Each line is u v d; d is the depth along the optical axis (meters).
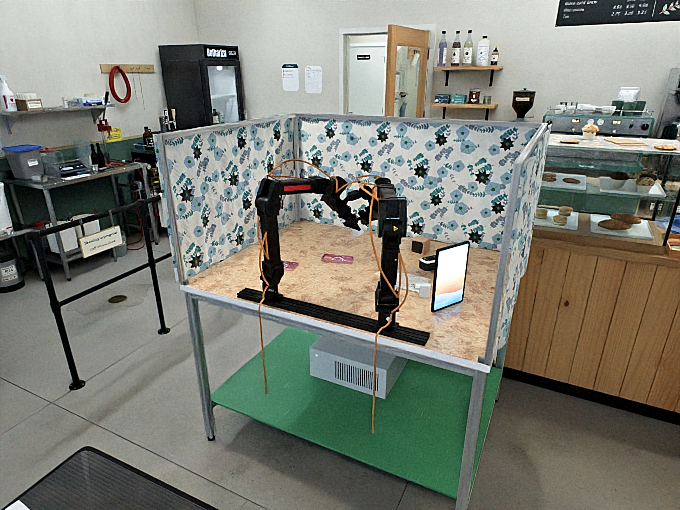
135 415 2.426
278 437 2.274
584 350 2.390
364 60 7.461
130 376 2.733
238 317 3.370
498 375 2.356
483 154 2.121
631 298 2.199
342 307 1.728
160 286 3.859
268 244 1.656
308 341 2.657
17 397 2.569
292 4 4.785
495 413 2.423
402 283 1.907
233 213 2.178
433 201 2.327
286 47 4.986
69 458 2.161
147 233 2.901
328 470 2.086
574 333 2.383
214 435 2.261
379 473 2.070
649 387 2.305
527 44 3.941
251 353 2.943
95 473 2.072
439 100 4.245
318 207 2.637
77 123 4.335
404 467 1.818
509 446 2.214
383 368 2.136
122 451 2.200
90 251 2.553
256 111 5.453
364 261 2.138
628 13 3.564
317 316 1.650
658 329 2.192
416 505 1.919
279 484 2.018
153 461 2.142
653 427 2.329
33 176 3.691
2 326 3.277
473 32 4.099
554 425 2.342
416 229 2.405
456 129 2.140
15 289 3.799
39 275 4.081
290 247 2.311
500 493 1.972
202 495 1.970
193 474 2.072
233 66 5.208
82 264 4.304
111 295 3.712
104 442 2.254
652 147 2.069
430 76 4.385
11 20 3.710
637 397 2.350
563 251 2.266
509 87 4.119
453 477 1.774
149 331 3.199
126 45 4.651
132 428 2.339
